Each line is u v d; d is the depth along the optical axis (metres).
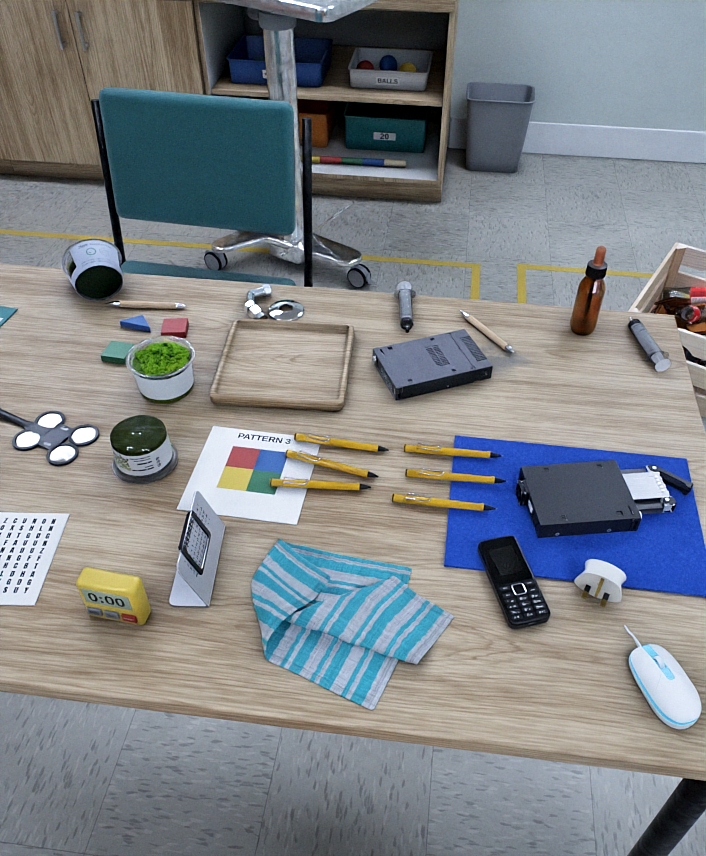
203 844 1.421
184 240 2.924
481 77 3.286
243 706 0.826
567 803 1.474
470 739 0.802
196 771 1.514
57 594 0.925
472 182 3.267
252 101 1.689
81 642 0.880
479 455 1.075
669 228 3.004
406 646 0.856
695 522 1.003
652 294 2.405
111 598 0.860
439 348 1.224
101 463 1.078
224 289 1.382
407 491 1.043
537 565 0.954
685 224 3.026
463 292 2.686
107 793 1.484
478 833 1.436
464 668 0.859
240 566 0.955
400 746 1.551
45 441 1.103
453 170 3.345
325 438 1.097
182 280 1.402
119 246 1.988
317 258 2.838
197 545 0.917
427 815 1.458
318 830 1.438
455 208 3.107
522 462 1.078
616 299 2.660
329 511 1.018
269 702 0.829
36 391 1.185
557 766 1.524
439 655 0.870
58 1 2.718
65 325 1.304
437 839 1.428
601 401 1.174
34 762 1.526
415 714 0.821
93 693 0.837
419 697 0.834
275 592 0.906
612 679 0.850
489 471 1.065
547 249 2.889
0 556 0.963
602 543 0.978
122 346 1.245
